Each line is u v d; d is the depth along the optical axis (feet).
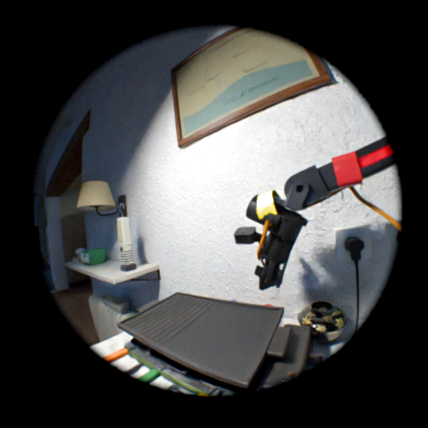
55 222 10.748
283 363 0.764
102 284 4.193
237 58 1.831
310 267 1.499
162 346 0.965
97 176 4.182
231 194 1.957
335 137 1.358
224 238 2.020
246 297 1.867
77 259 3.762
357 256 1.121
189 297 1.717
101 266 3.044
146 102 2.919
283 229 1.030
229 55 1.891
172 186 2.517
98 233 4.180
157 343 0.998
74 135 5.624
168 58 2.601
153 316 1.377
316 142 1.451
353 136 1.274
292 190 0.960
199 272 2.248
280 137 1.634
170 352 0.880
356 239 1.124
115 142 3.591
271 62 1.606
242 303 1.402
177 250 2.478
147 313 1.429
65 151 6.463
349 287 1.305
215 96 2.022
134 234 3.135
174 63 2.507
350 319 1.273
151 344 0.968
